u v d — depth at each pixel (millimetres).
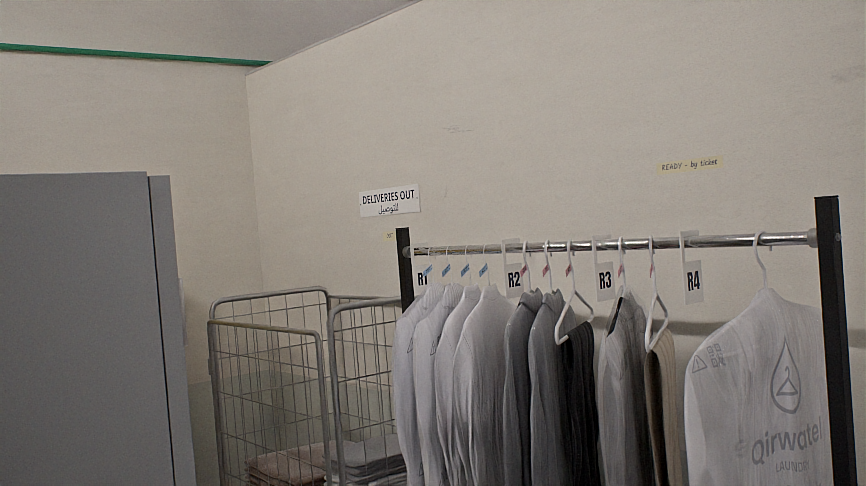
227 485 3060
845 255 1761
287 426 3828
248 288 3870
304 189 3540
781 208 1865
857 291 1747
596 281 1817
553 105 2382
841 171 1754
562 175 2375
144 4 3605
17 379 632
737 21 1915
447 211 2795
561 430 1920
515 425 1786
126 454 681
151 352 697
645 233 2163
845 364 1428
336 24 4217
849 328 1766
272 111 3711
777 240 1498
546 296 1892
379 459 2570
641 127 2148
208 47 3783
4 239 630
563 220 2386
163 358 708
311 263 3540
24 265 638
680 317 2098
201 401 3711
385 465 2589
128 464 682
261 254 3903
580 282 2352
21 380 634
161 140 3634
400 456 2620
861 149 1718
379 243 3127
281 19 4022
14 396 631
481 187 2652
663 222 2116
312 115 3441
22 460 633
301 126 3519
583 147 2306
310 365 3614
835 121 1756
